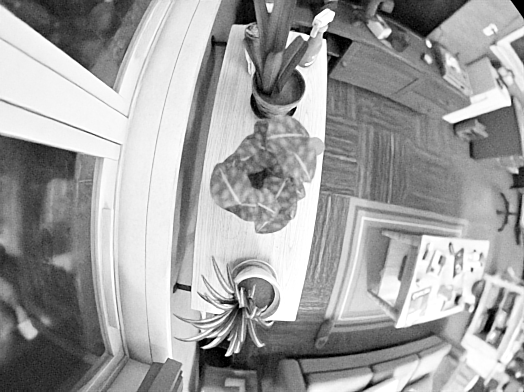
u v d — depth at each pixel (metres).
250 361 1.379
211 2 0.384
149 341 0.430
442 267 0.870
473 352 1.105
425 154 1.315
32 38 0.092
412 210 1.334
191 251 0.866
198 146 0.759
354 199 1.322
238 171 0.304
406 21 0.595
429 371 0.993
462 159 1.323
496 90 0.537
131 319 0.424
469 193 1.342
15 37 0.066
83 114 0.245
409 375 0.969
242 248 0.580
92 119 0.271
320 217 1.326
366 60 0.863
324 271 1.346
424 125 1.302
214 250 0.579
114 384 0.315
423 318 0.901
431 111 1.077
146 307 0.425
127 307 0.422
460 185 1.335
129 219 0.411
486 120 1.011
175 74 0.396
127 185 0.408
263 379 1.393
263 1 0.228
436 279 0.893
